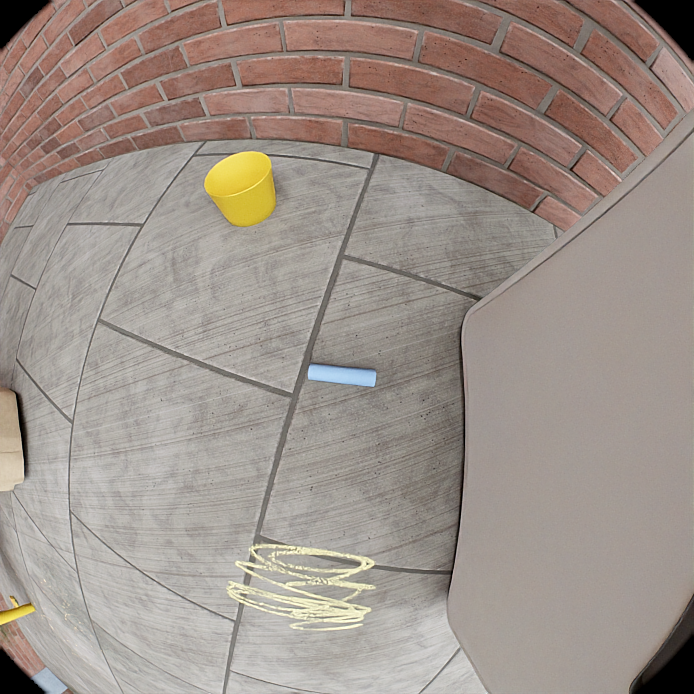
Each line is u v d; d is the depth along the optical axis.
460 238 0.413
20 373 0.338
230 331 0.371
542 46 0.104
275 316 0.377
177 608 0.260
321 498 0.325
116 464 0.319
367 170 0.443
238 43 0.212
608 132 0.163
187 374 0.356
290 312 0.378
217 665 0.220
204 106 0.362
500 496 0.223
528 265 0.199
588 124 0.179
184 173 0.449
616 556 0.061
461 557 0.272
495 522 0.220
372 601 0.287
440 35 0.165
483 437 0.281
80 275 0.395
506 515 0.204
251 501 0.321
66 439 0.319
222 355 0.364
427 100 0.296
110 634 0.191
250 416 0.347
